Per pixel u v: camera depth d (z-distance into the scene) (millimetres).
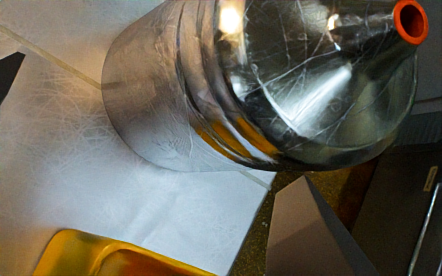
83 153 180
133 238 187
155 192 193
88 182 180
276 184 1451
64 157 176
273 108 120
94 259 129
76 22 183
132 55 161
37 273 160
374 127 136
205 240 203
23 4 173
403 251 1244
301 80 120
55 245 161
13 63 84
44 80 175
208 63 121
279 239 113
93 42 186
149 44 150
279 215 117
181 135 152
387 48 117
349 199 1605
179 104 139
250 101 119
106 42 189
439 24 881
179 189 199
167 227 195
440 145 1365
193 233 201
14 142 167
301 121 124
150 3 200
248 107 120
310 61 120
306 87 121
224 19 118
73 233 159
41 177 171
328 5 121
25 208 167
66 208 175
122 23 193
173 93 139
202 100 129
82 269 132
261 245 1401
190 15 128
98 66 186
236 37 117
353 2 120
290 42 119
